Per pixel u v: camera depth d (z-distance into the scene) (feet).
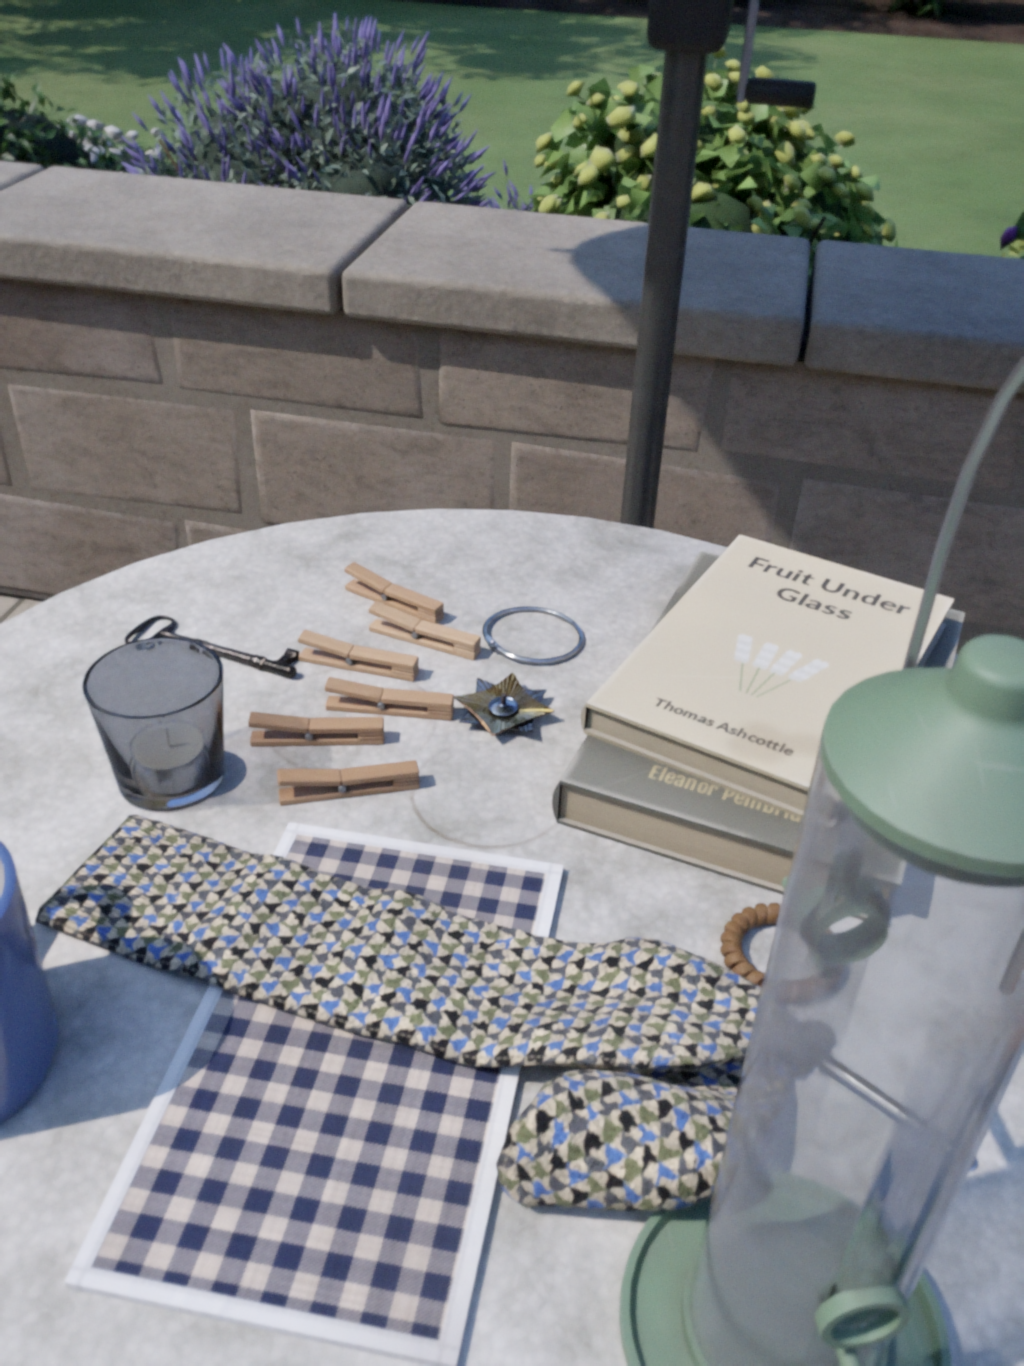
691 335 4.973
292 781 1.992
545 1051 1.551
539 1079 1.610
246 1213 1.433
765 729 1.966
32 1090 1.549
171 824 1.976
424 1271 1.384
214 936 1.732
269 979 1.678
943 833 0.775
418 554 2.685
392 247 5.410
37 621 2.430
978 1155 1.540
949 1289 1.401
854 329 4.820
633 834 1.964
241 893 1.799
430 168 7.172
